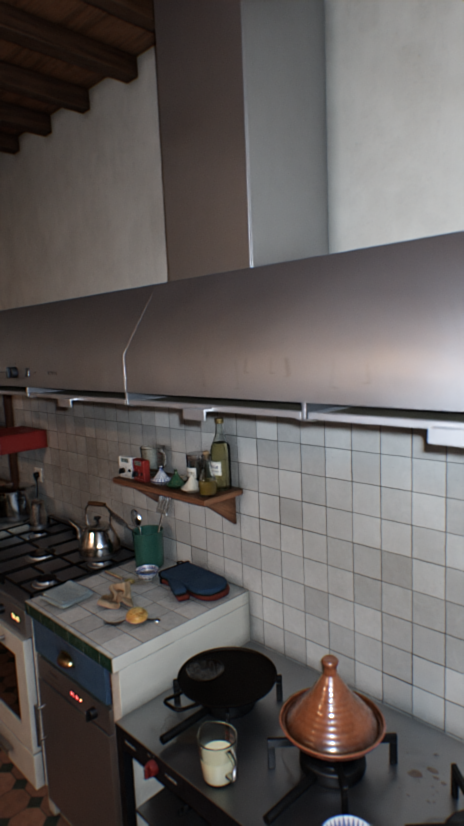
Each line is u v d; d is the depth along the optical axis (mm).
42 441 3158
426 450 1550
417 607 1630
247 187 1430
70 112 2604
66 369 1606
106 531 2474
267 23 1444
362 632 1781
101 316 1573
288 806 1352
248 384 1101
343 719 1409
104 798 1854
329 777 1417
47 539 2892
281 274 1137
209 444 2193
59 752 2070
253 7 1405
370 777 1458
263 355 1063
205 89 1492
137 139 2281
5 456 3626
